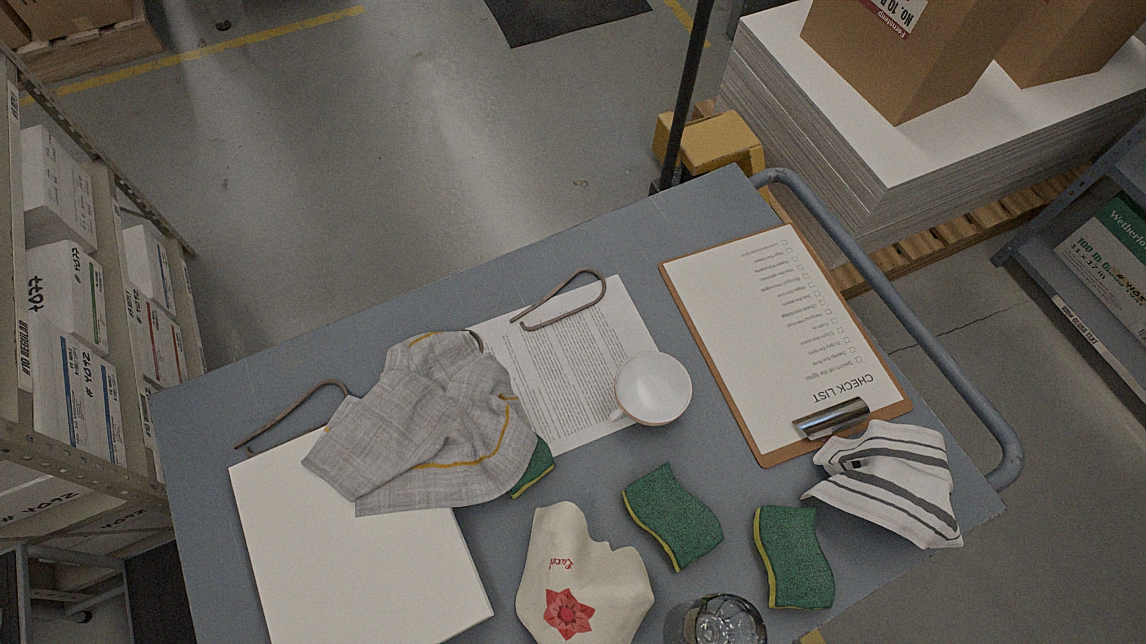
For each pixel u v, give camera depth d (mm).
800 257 901
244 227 1933
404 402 747
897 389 809
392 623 648
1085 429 1671
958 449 776
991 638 1429
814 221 1742
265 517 695
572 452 766
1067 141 1711
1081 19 1423
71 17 2089
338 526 692
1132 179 1474
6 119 1142
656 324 851
